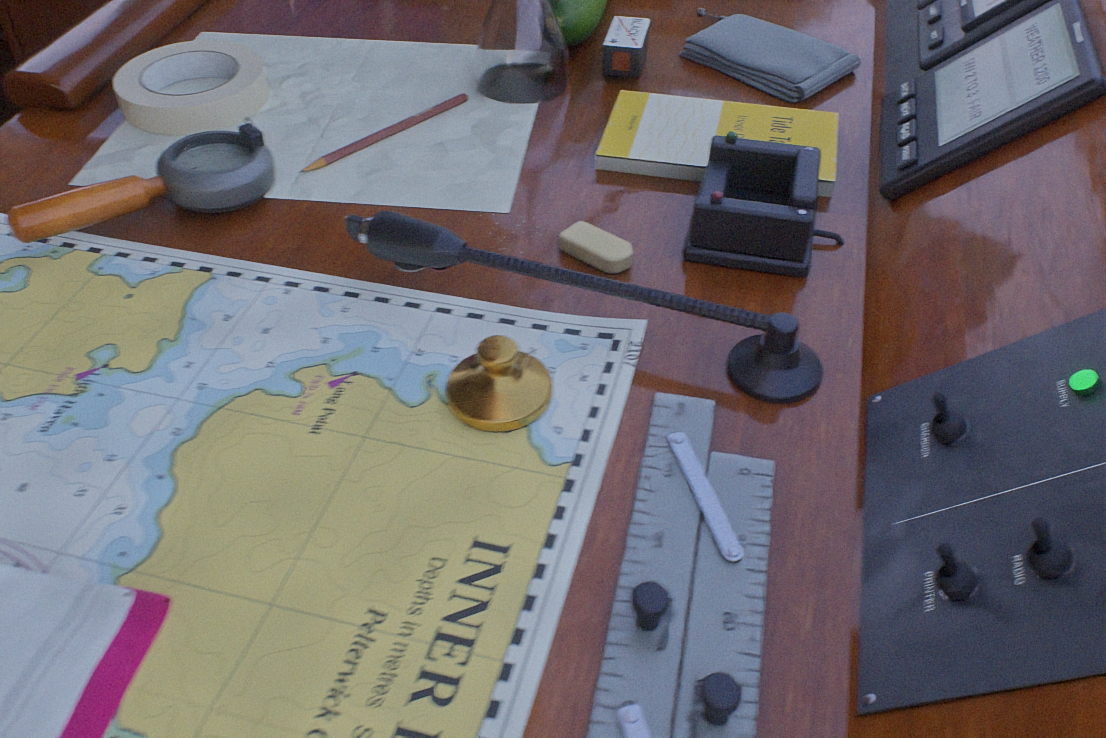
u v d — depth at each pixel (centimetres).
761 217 63.5
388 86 85.6
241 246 68.8
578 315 63.2
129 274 66.6
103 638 45.3
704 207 64.1
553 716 43.4
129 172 75.8
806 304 63.8
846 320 62.7
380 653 45.7
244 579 48.7
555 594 48.0
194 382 58.9
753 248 65.2
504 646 45.9
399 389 58.4
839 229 69.8
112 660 44.8
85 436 55.8
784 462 54.0
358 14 96.4
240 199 70.6
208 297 64.7
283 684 44.5
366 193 73.5
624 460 54.2
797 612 47.2
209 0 99.1
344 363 60.0
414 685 44.5
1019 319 53.2
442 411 57.0
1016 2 75.4
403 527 51.0
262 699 43.9
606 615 47.1
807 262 65.2
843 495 52.3
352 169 75.9
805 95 82.4
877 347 59.8
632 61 83.8
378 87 85.4
